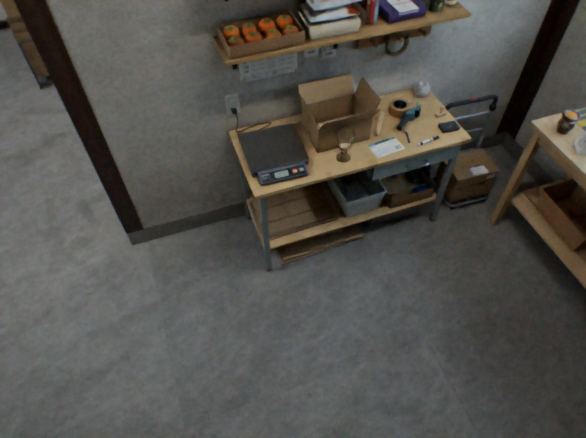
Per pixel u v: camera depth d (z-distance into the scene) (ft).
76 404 7.594
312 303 8.765
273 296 8.855
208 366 8.000
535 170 10.685
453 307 8.726
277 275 9.146
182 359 8.075
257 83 7.755
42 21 5.914
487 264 9.329
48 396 7.672
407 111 8.339
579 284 9.049
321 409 7.563
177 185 8.811
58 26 6.039
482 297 8.861
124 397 7.668
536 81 9.944
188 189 8.987
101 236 9.721
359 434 7.328
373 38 7.824
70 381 7.828
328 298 8.833
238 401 7.636
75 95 6.787
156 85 7.139
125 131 7.546
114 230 9.820
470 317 8.599
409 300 8.814
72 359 8.066
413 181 9.751
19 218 10.011
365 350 8.192
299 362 8.051
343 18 6.793
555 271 9.233
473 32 8.587
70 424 7.402
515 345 8.262
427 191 9.366
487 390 7.766
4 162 11.072
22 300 8.777
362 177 9.708
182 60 6.986
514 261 9.377
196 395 7.693
